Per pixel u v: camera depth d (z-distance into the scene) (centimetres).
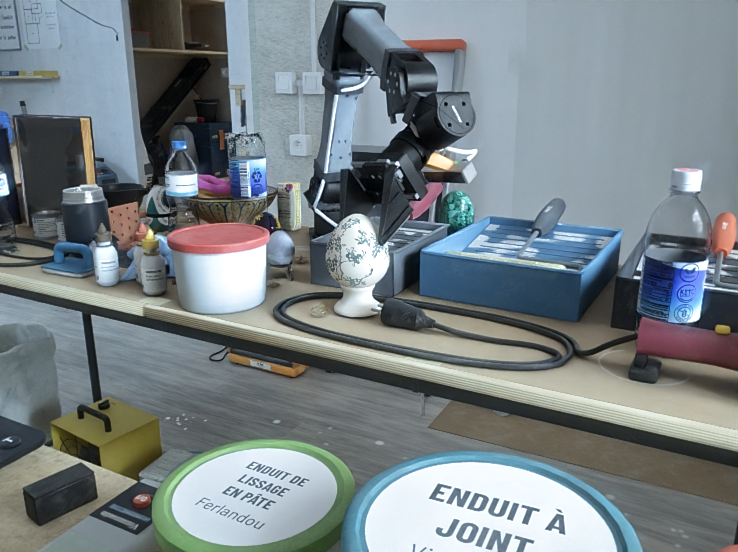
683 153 205.5
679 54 199.3
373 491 36.2
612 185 217.8
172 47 516.2
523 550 31.9
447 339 85.5
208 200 133.6
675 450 68.8
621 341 75.5
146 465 178.7
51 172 144.2
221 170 583.1
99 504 56.0
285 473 43.3
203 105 567.1
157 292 101.9
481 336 84.7
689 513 179.4
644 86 206.0
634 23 203.0
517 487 36.7
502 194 236.3
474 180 240.0
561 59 215.5
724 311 82.4
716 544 167.5
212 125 565.4
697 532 172.0
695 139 203.0
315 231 134.2
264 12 264.0
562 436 217.1
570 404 70.1
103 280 106.3
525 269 93.2
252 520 38.7
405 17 236.9
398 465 38.5
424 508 34.9
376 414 232.0
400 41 103.0
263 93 274.0
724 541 168.6
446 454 39.6
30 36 491.0
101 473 60.4
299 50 260.8
